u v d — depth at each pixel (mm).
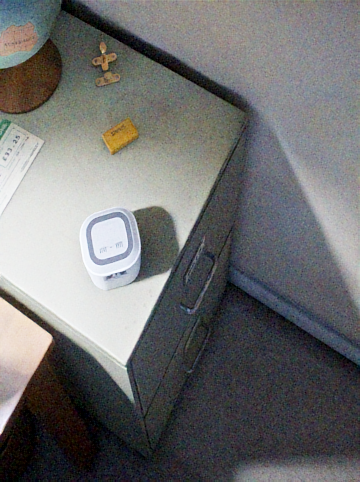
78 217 1006
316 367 1631
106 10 1187
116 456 1539
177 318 1155
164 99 1104
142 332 929
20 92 1088
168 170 1042
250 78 1086
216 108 1096
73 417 1221
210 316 1601
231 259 1653
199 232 1052
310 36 935
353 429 1564
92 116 1089
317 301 1538
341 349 1618
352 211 1189
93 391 1260
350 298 1432
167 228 997
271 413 1582
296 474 1520
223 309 1699
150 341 999
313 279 1470
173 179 1035
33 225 1000
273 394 1602
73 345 1028
